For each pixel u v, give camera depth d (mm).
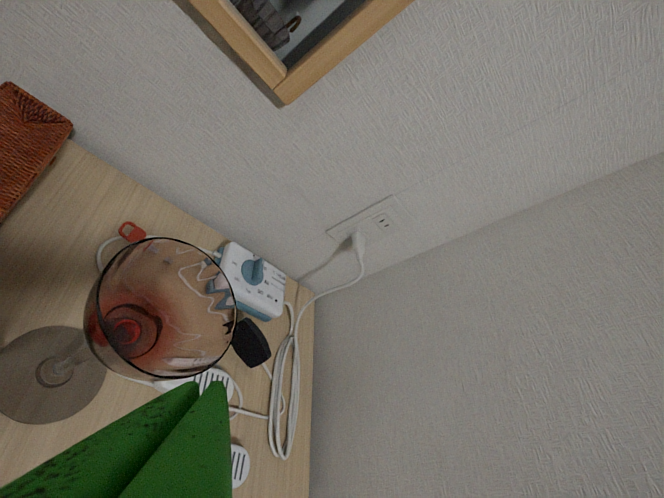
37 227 322
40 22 302
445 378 437
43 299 303
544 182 445
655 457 292
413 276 550
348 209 484
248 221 504
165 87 348
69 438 280
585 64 330
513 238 473
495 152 409
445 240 538
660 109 366
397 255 569
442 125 381
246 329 423
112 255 367
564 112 368
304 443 476
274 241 541
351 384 523
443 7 293
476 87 347
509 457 355
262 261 460
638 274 363
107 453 67
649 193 394
